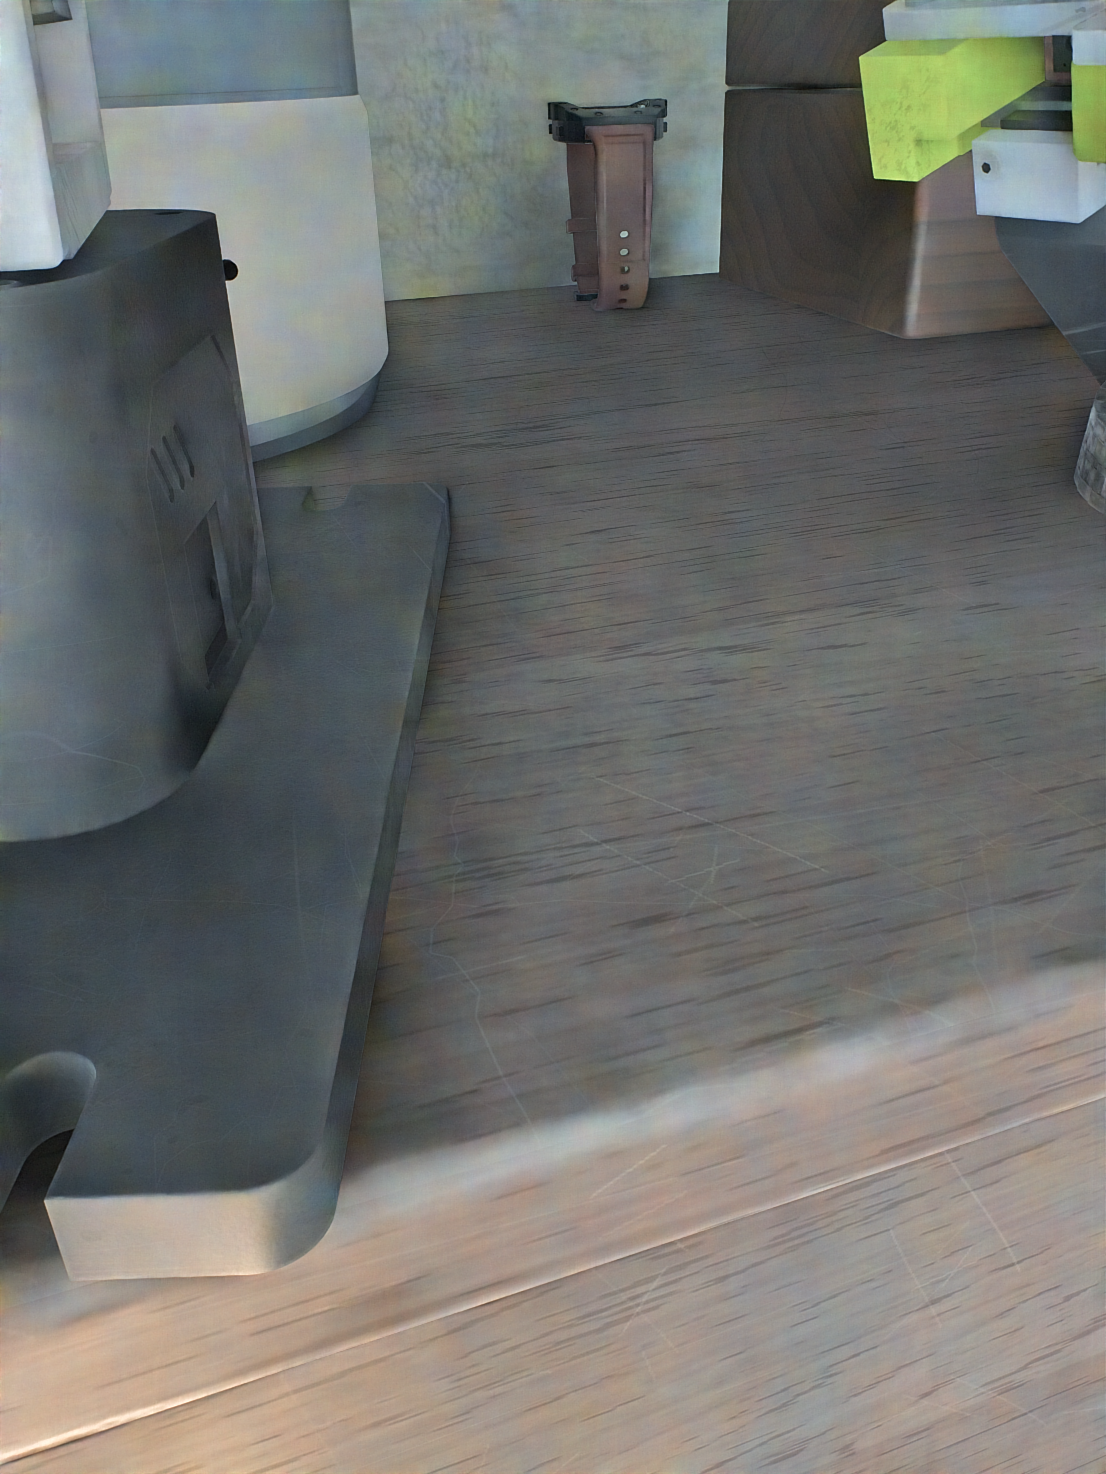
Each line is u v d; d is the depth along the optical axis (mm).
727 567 229
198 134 261
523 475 285
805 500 263
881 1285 163
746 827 151
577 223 494
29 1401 100
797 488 270
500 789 161
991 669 188
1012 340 403
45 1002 112
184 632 148
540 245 540
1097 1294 184
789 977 126
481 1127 110
